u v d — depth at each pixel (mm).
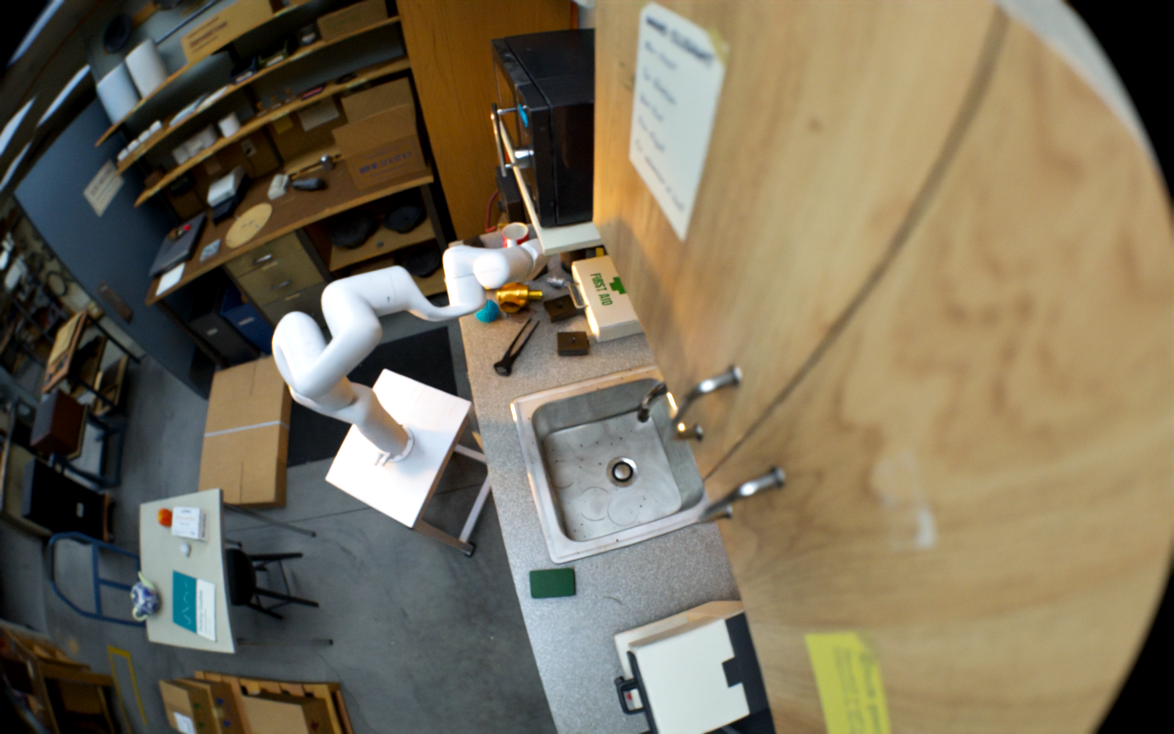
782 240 232
